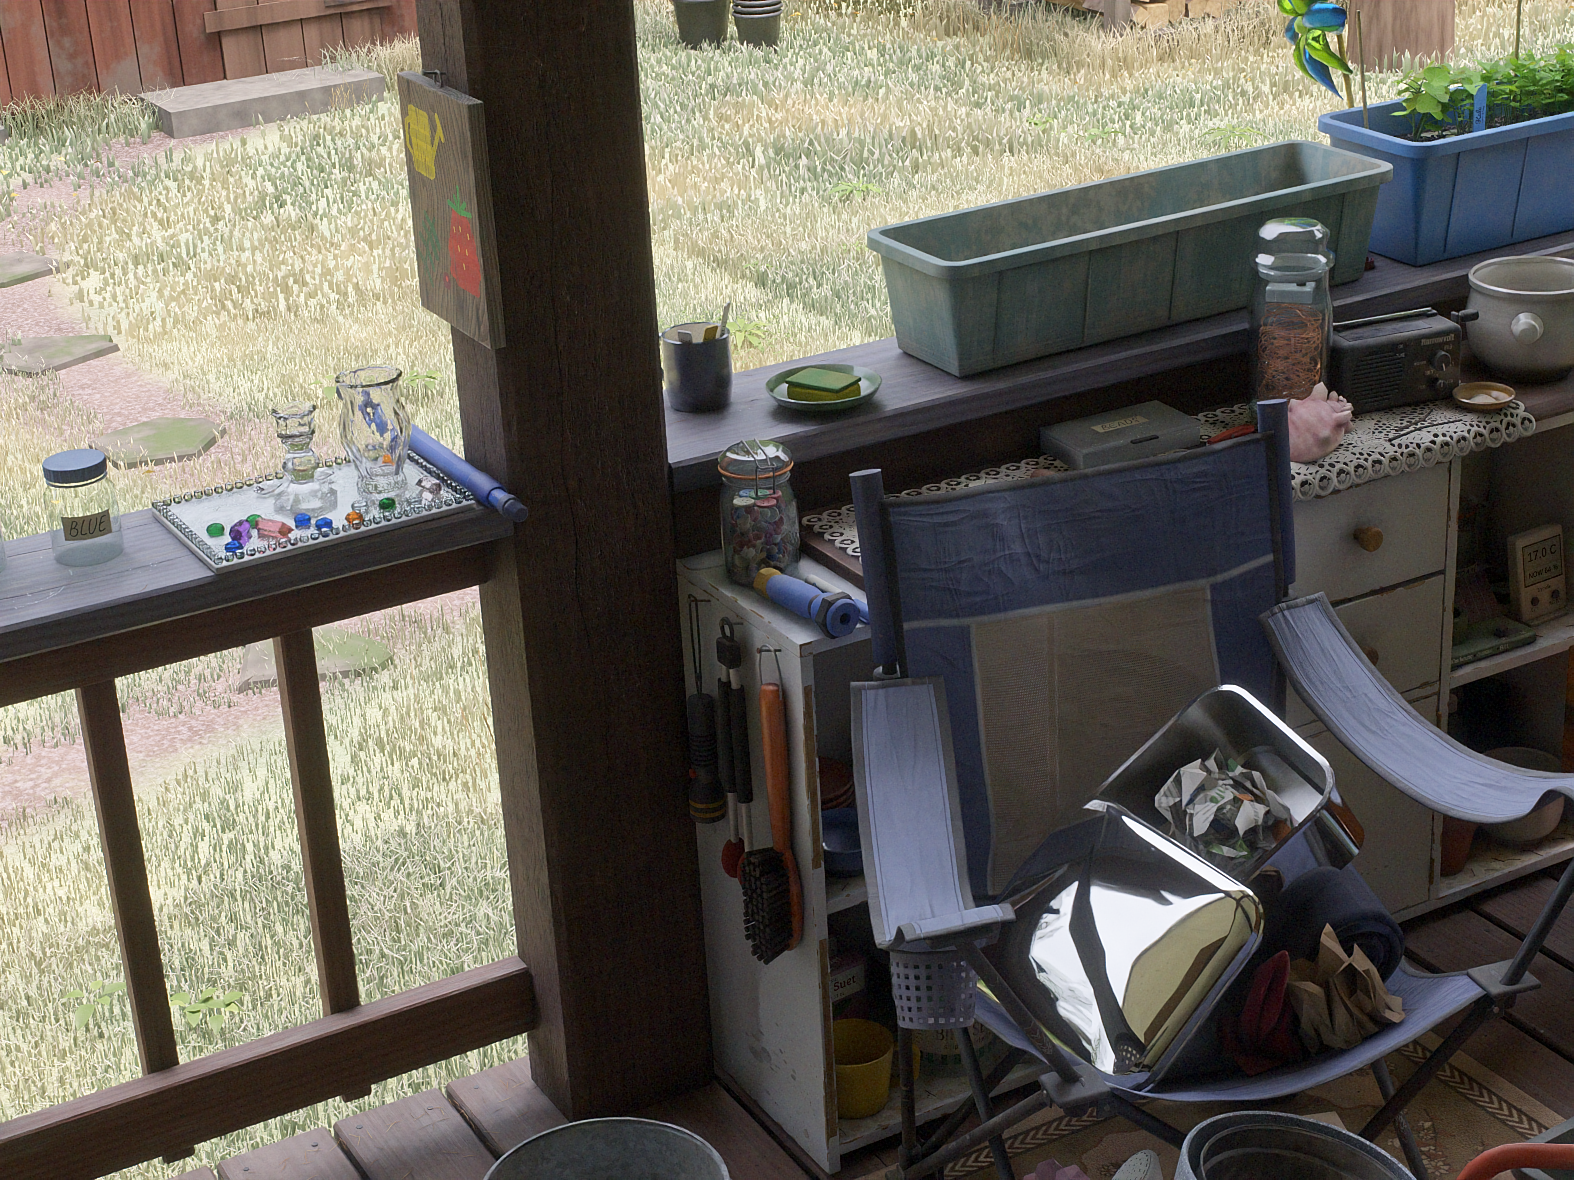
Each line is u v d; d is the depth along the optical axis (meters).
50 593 2.670
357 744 6.137
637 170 2.769
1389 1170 2.386
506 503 2.770
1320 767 2.658
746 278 9.509
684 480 2.929
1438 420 3.223
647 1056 3.160
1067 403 3.204
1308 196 3.256
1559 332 3.278
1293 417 3.125
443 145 2.706
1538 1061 3.176
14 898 5.527
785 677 2.822
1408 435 3.183
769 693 2.820
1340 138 3.463
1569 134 3.452
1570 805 3.625
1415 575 3.247
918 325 3.158
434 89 2.694
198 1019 4.976
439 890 5.407
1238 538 2.836
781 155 10.988
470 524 2.815
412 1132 3.163
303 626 2.864
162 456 8.043
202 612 2.801
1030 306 3.125
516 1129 3.157
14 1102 4.826
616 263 2.793
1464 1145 3.019
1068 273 3.131
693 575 2.970
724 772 2.954
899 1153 2.980
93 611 2.637
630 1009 3.125
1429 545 3.243
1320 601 2.873
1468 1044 3.216
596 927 3.062
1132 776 2.798
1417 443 3.180
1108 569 2.828
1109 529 2.827
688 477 2.930
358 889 5.395
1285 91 11.837
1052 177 10.420
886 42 13.297
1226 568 2.840
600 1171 2.735
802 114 11.735
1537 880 3.561
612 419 2.852
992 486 2.782
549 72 2.684
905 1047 2.921
